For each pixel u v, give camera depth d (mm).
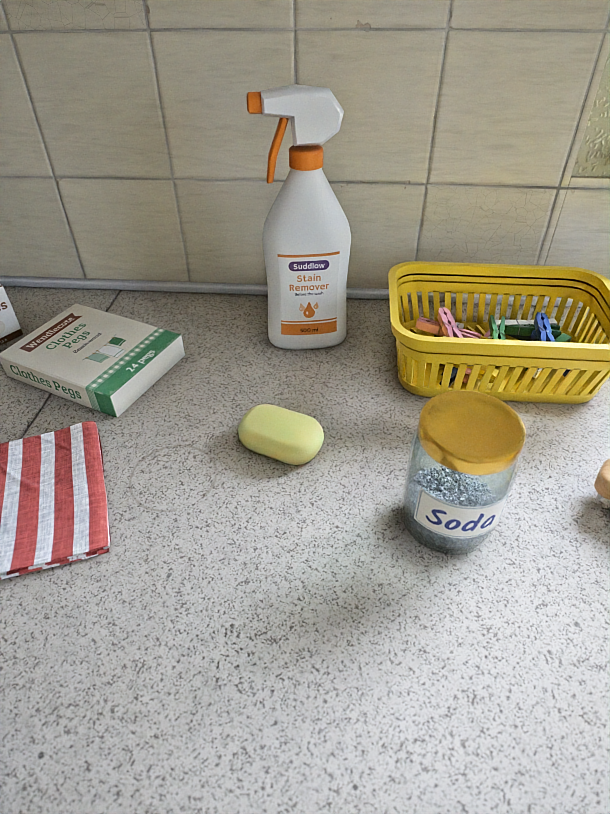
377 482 483
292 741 330
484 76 543
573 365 512
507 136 578
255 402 566
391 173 616
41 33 554
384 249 678
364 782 313
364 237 670
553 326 604
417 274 618
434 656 367
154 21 538
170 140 614
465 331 598
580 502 463
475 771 316
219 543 437
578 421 539
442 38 525
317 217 531
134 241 702
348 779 314
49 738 332
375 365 611
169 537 442
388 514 457
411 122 578
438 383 580
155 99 586
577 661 363
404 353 536
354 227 663
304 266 561
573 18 505
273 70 558
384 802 306
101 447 518
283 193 527
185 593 405
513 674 358
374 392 576
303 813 302
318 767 319
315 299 589
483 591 403
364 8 515
